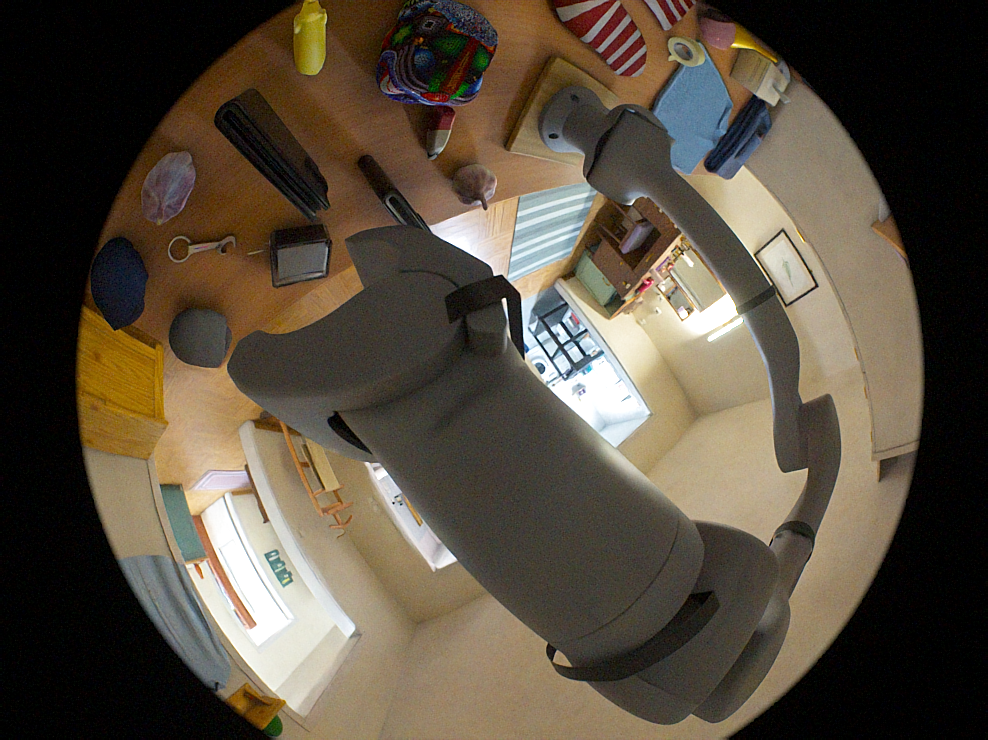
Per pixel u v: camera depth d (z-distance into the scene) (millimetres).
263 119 51
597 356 3431
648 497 59
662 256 1810
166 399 657
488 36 69
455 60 77
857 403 498
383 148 171
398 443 67
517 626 1357
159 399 428
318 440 98
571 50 119
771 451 1157
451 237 1494
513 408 68
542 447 62
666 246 1678
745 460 1365
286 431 1739
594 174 226
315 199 115
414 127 167
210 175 67
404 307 74
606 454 67
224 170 76
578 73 148
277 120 72
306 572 1257
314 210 128
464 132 199
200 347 144
